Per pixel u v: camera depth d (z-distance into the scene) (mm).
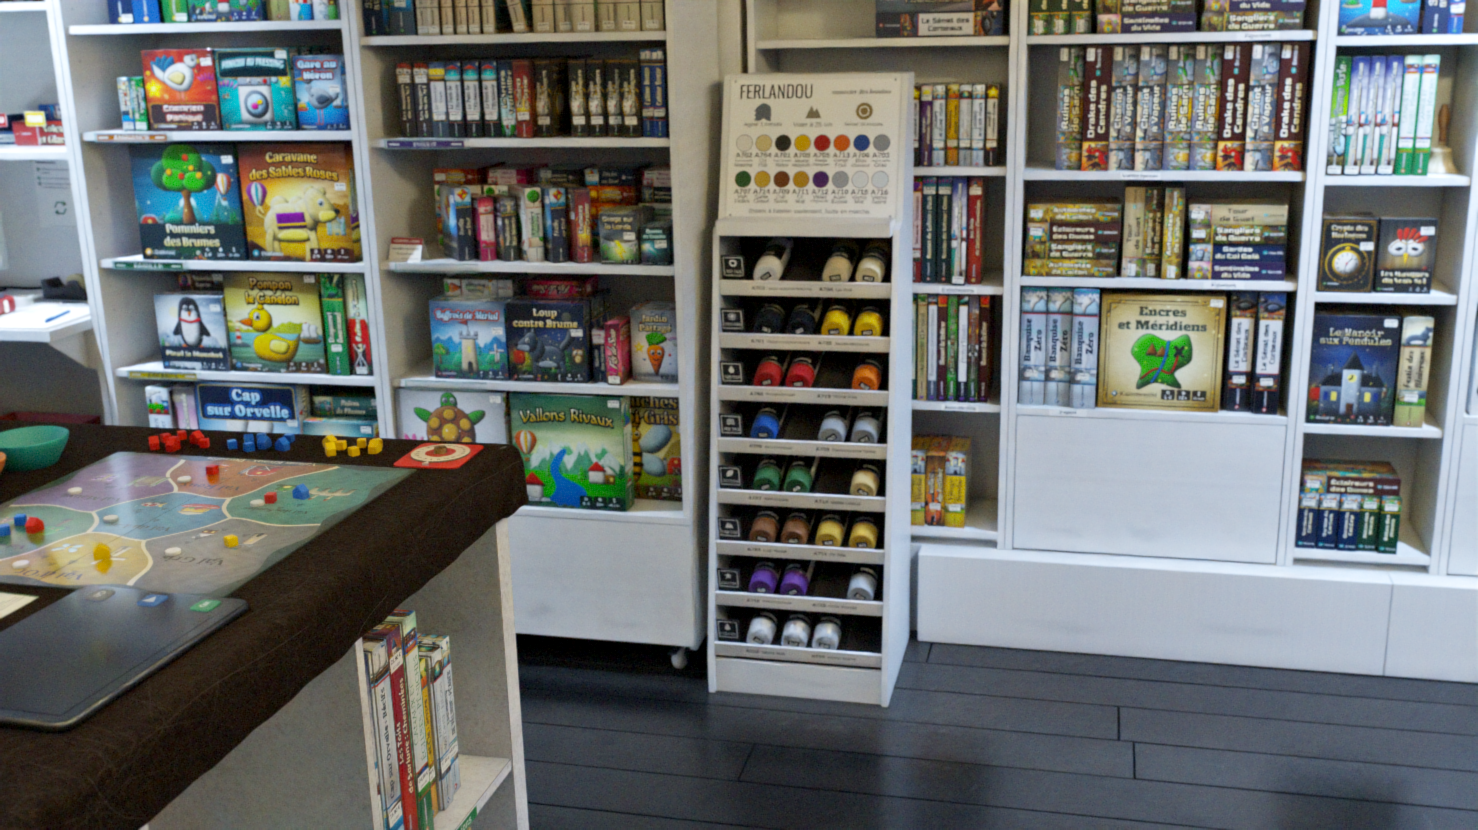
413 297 3841
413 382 3724
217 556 1447
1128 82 3561
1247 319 3637
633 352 3633
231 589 1362
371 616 1439
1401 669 3674
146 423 4062
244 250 3753
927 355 3859
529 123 3481
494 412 3690
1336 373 3611
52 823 1002
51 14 3671
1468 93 3472
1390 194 3715
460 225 3610
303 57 3578
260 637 1262
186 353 3871
